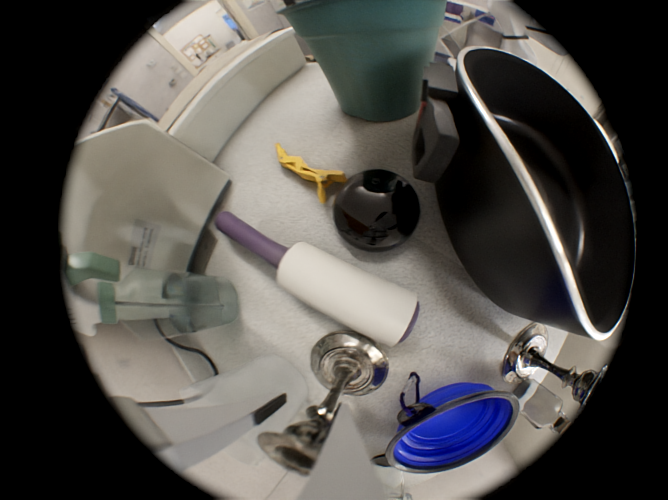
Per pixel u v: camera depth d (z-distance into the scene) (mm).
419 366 129
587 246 68
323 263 126
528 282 51
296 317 162
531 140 118
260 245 149
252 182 208
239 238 156
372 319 107
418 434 104
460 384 109
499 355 109
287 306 166
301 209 182
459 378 115
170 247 161
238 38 1625
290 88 242
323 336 152
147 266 130
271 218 189
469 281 134
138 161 78
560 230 98
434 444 88
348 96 151
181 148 120
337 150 187
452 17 427
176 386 108
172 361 139
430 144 75
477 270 99
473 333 123
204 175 168
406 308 106
